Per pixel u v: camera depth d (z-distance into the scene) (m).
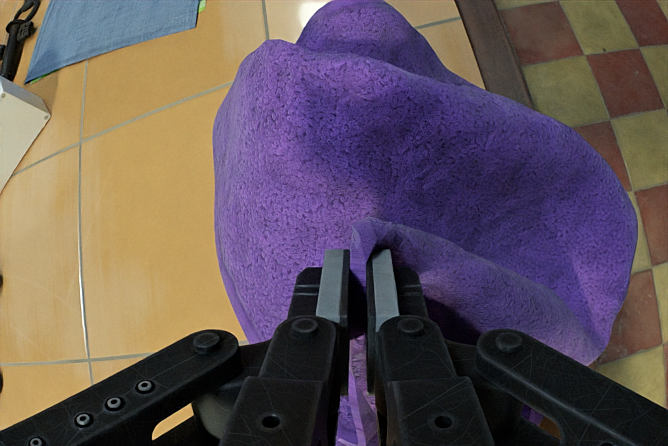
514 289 0.167
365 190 0.185
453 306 0.166
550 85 1.159
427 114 0.171
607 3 1.145
